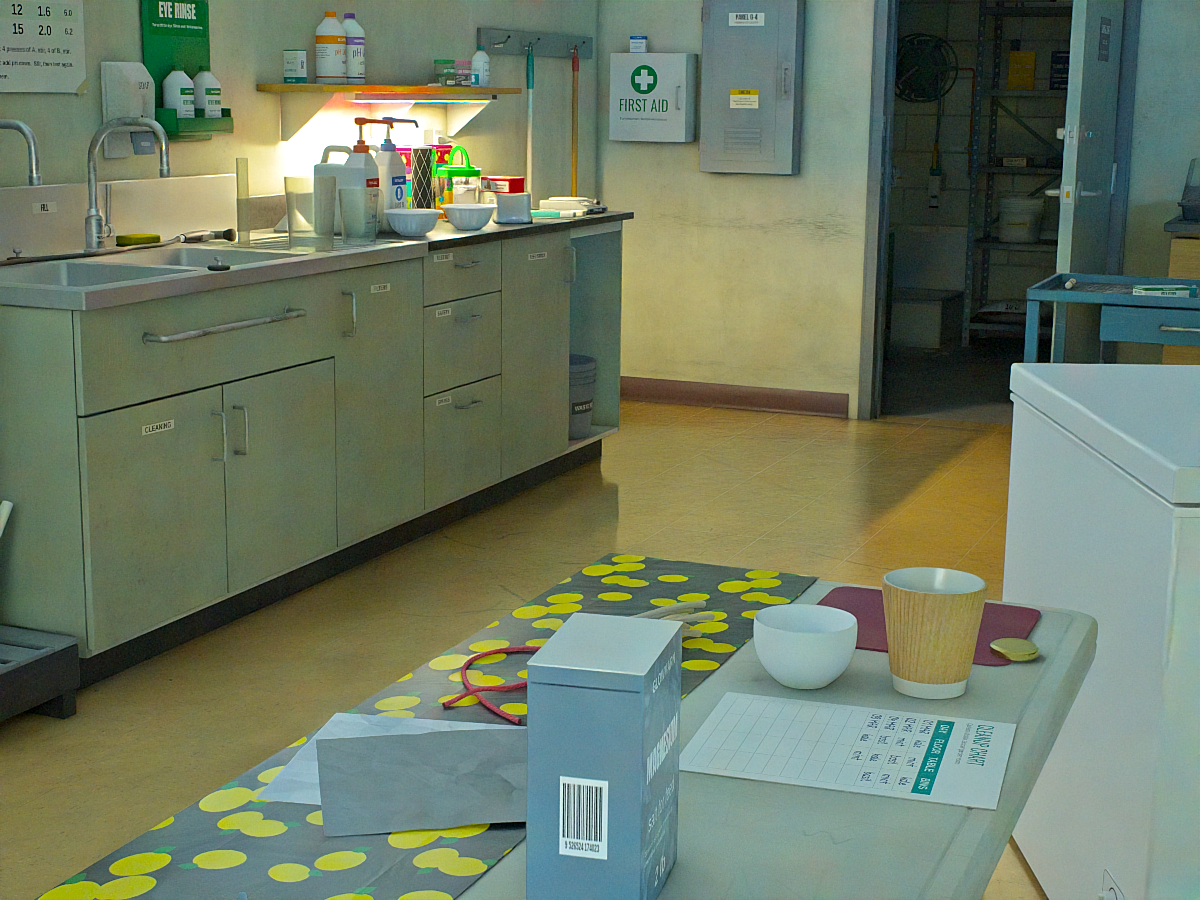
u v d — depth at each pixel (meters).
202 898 1.303
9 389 3.854
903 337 9.684
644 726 1.232
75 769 3.534
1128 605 2.576
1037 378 3.099
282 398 4.480
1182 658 2.417
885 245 7.365
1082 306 6.478
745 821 1.458
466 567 5.069
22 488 3.887
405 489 5.105
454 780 1.524
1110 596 2.663
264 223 5.435
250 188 5.388
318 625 4.503
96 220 4.590
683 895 1.322
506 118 6.915
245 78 5.314
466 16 6.544
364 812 1.459
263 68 5.395
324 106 5.723
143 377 3.961
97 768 3.540
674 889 1.331
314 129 5.682
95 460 3.835
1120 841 2.601
